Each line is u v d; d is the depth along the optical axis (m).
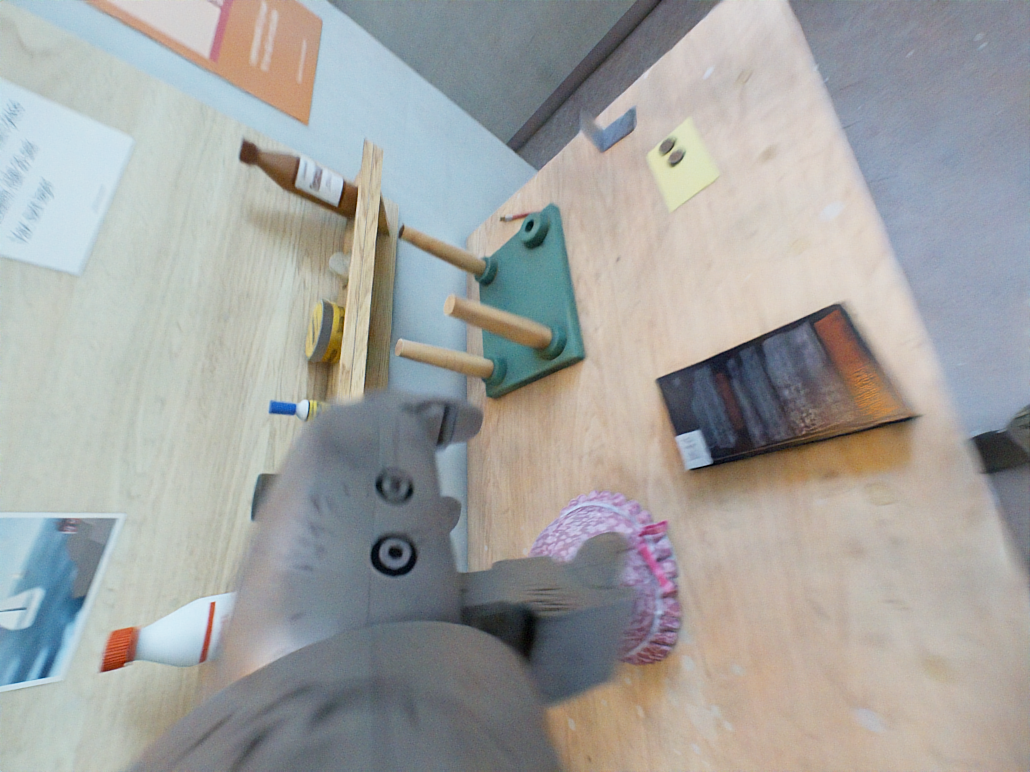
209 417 0.447
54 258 0.389
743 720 0.324
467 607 0.077
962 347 0.820
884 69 1.007
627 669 0.409
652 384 0.444
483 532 0.639
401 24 1.696
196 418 0.439
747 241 0.389
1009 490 0.742
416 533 0.068
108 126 0.449
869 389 0.283
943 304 0.852
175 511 0.407
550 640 0.081
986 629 0.238
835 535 0.299
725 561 0.355
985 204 0.829
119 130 0.455
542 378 0.591
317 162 0.632
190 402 0.438
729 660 0.339
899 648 0.264
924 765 0.247
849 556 0.291
